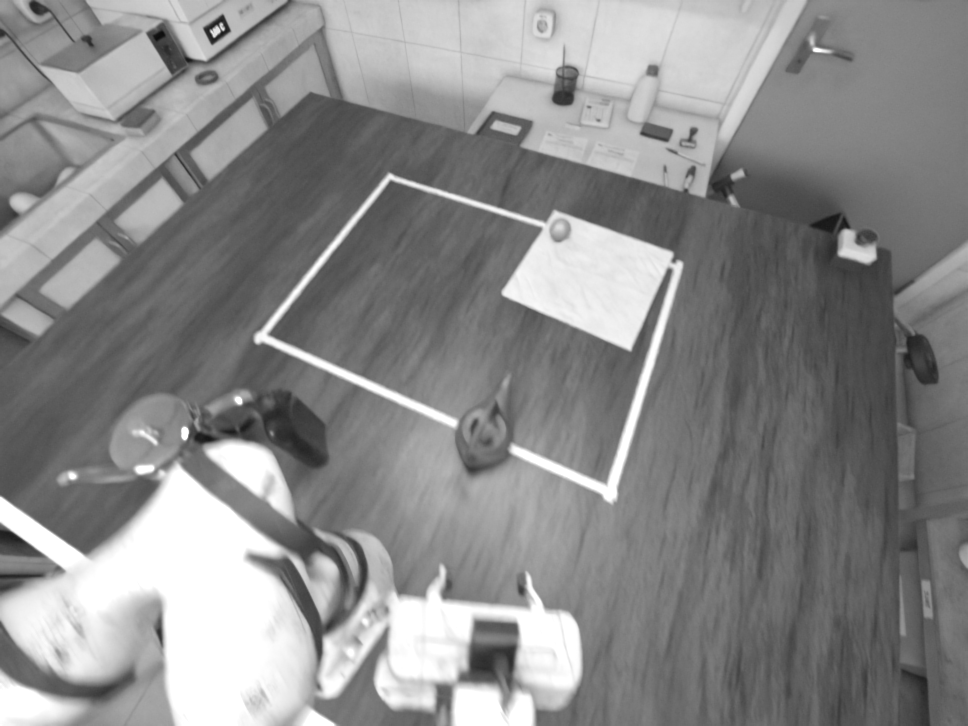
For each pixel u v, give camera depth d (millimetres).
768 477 719
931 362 1280
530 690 382
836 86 1246
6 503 721
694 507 698
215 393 815
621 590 641
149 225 1315
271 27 1559
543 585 646
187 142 1335
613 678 588
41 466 749
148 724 1247
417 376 826
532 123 1444
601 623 620
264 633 307
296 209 1062
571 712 570
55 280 1122
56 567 1418
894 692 571
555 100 1505
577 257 967
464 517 697
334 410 794
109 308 921
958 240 1466
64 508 713
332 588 422
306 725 570
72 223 1104
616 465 734
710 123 1431
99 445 767
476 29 1502
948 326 1629
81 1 1402
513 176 1108
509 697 309
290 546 358
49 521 702
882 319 872
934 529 1057
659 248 976
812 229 1000
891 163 1354
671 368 825
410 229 1020
